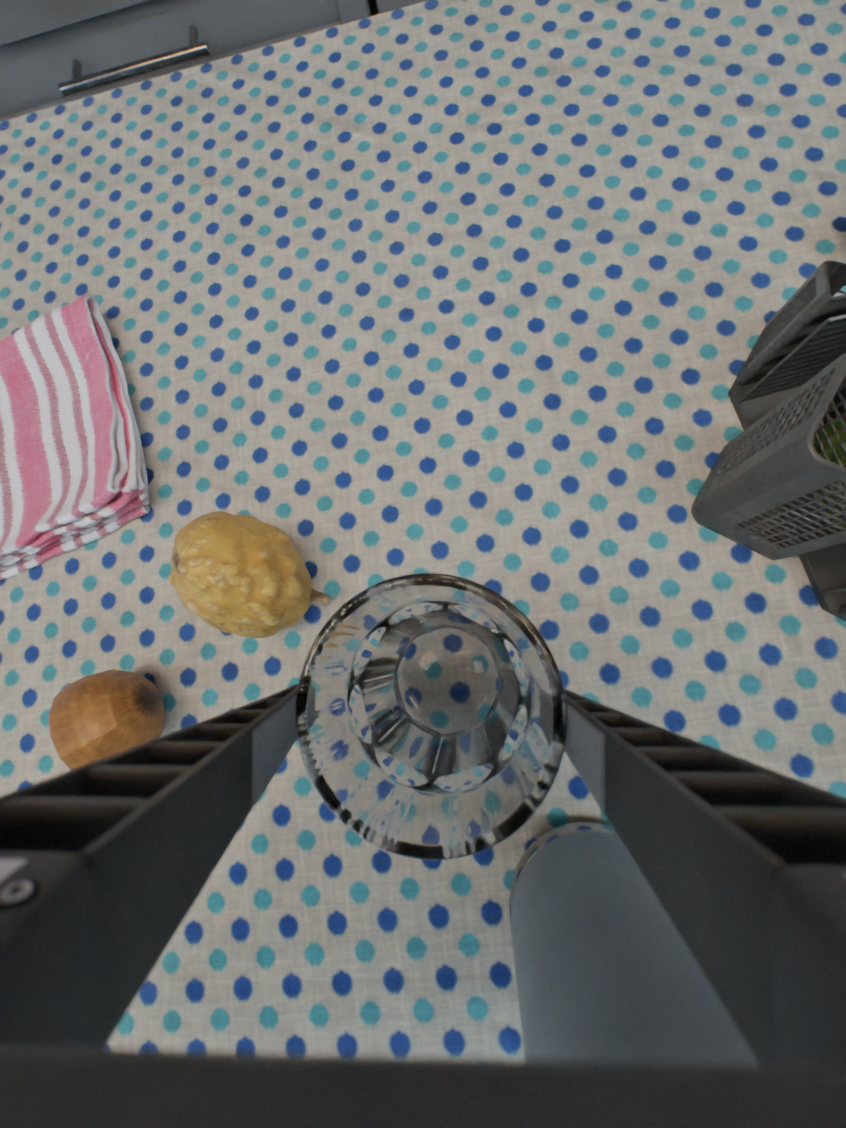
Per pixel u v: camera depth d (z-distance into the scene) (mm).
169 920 81
